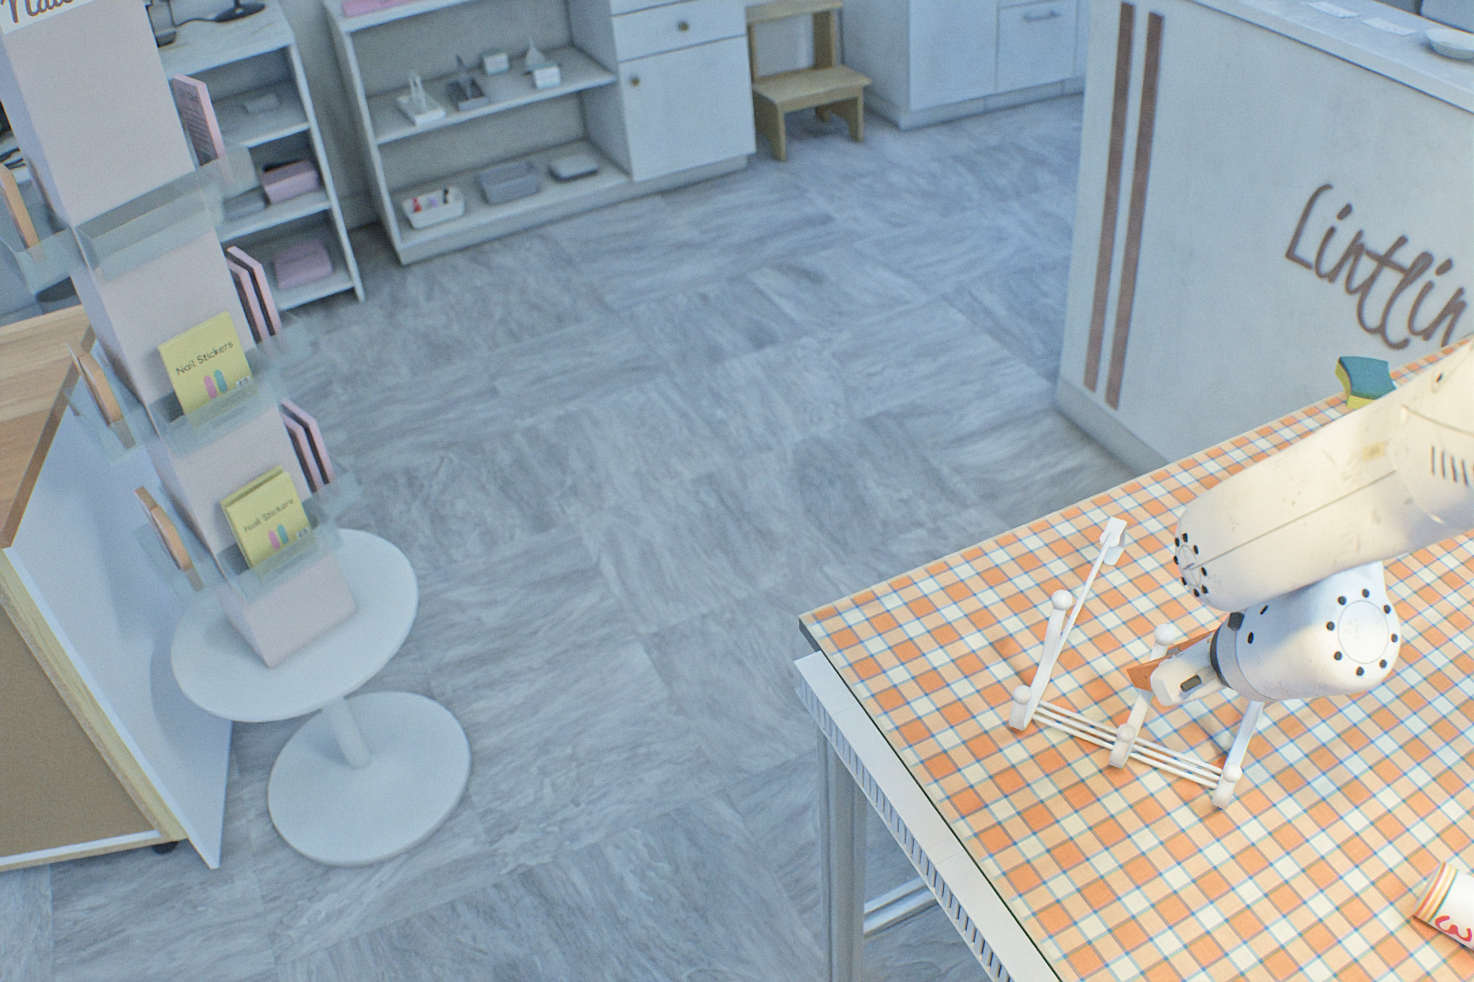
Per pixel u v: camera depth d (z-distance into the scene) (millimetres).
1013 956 830
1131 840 893
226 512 1470
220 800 2001
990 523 2444
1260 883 845
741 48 3637
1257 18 1718
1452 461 470
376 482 2744
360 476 2769
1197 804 912
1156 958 809
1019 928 848
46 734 1636
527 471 2724
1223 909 833
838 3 3915
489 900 1830
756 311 3208
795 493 2576
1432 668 989
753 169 3986
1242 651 728
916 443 2681
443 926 1795
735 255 3481
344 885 1866
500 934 1779
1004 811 930
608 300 3330
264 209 3269
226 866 1905
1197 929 823
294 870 1894
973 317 3097
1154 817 908
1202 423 2258
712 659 2212
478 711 2154
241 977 1730
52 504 1545
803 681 1080
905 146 4056
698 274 3406
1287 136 1771
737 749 2038
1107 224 2315
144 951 1770
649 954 1735
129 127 1182
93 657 1586
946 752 984
